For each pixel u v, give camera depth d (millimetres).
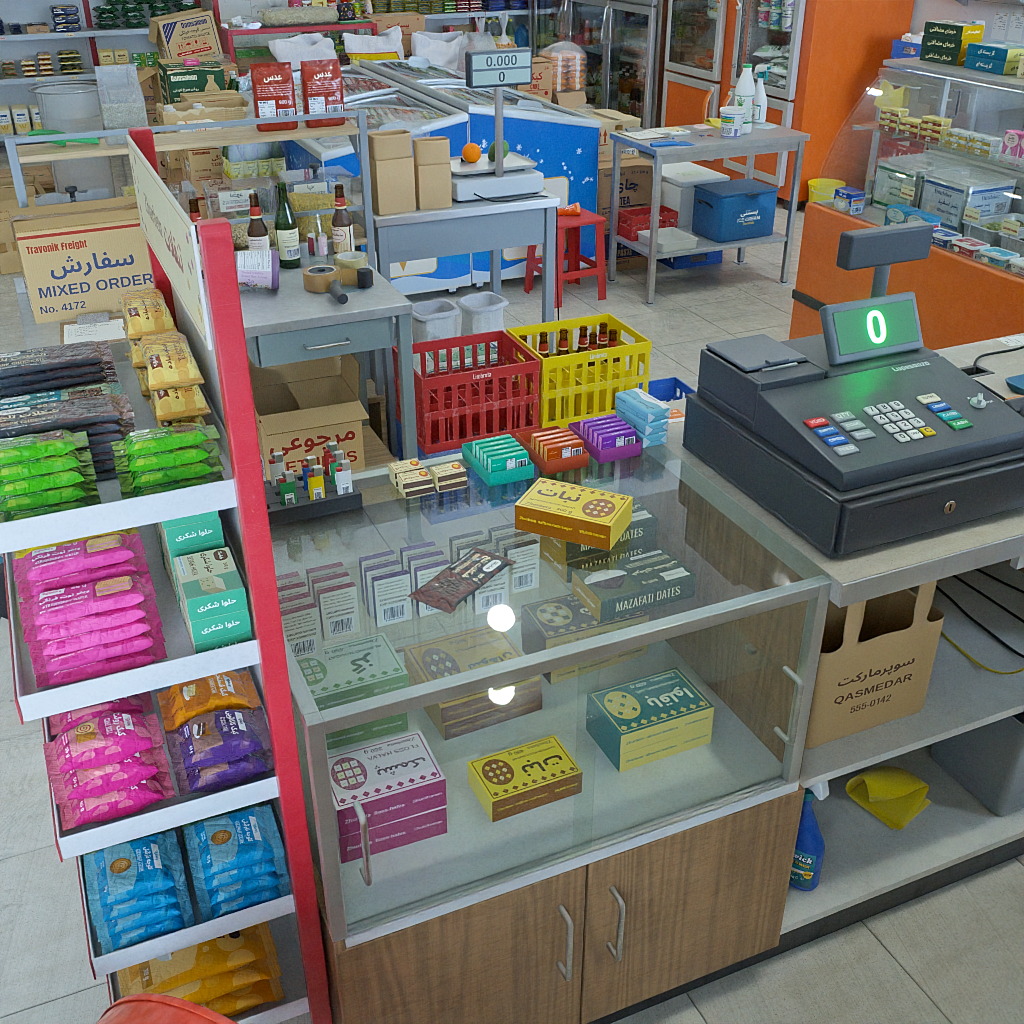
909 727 1994
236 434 1180
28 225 2860
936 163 4377
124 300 1497
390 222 3558
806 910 2076
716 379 1866
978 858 2263
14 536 1158
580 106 8355
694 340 4977
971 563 1703
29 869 2312
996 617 2291
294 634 1755
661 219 5511
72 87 8783
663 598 1904
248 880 1548
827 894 2108
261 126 3330
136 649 1324
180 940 1509
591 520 1678
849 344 1845
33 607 1276
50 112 8800
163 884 1481
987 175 4160
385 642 1957
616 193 5479
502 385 3596
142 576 1339
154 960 1598
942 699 2062
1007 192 4044
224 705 1508
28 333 2867
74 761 1347
